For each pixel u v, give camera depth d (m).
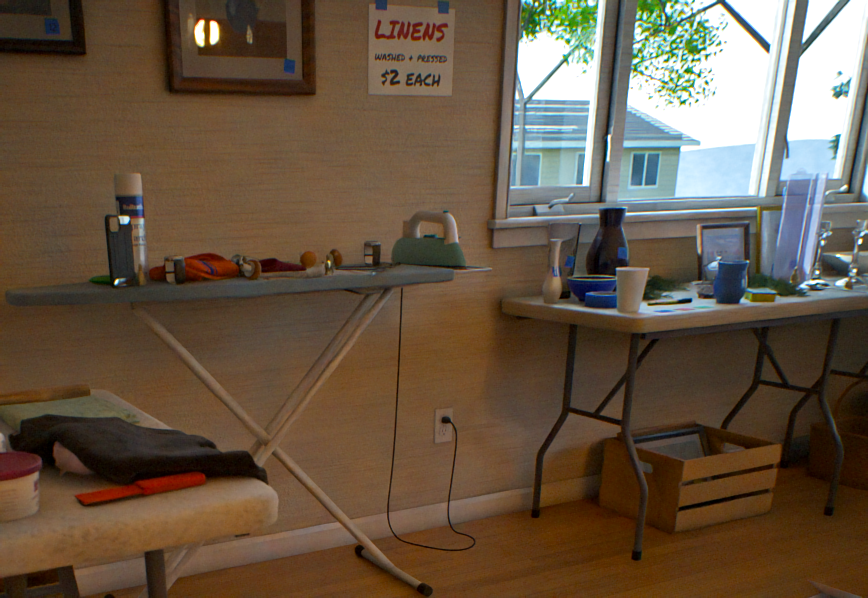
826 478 3.650
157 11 2.346
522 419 3.280
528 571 2.876
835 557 2.921
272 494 1.142
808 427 3.953
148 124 2.426
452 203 2.880
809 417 3.934
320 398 2.910
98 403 1.575
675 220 3.259
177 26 2.356
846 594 2.546
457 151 2.828
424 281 2.387
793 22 3.312
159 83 2.404
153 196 2.492
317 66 2.562
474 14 2.706
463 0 2.677
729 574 2.815
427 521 3.236
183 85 2.404
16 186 2.342
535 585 2.774
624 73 3.086
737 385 3.685
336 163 2.678
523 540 3.128
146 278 2.307
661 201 3.327
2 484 1.039
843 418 3.746
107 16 2.302
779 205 3.251
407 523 3.202
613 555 2.982
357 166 2.708
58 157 2.361
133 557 2.819
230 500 1.116
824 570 2.826
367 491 3.102
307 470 2.977
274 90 2.506
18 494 1.054
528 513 3.383
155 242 2.534
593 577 2.819
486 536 3.171
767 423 3.834
